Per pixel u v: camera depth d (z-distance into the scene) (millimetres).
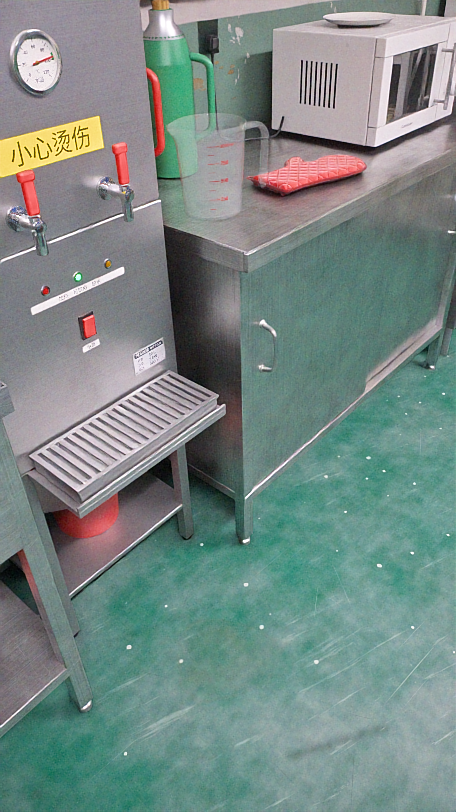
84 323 1148
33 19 873
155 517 1642
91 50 958
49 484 1174
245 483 1598
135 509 1667
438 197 1877
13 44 862
